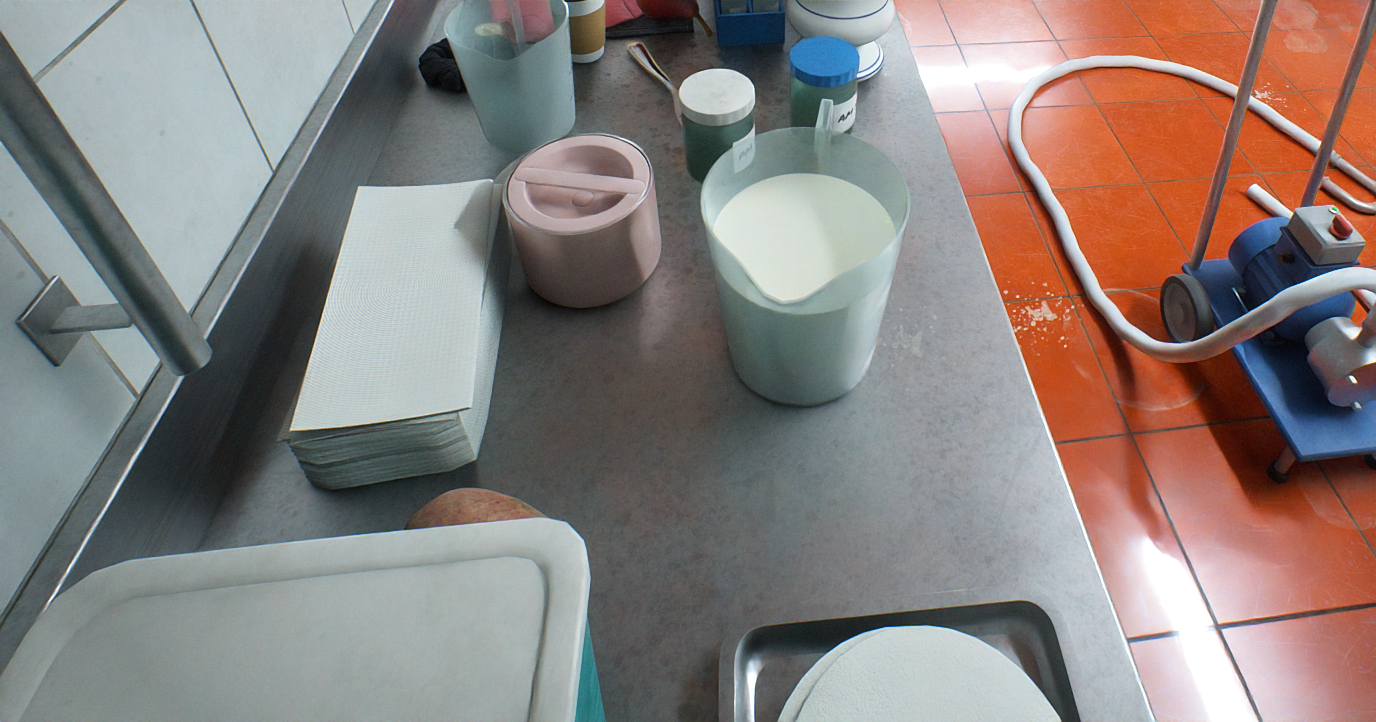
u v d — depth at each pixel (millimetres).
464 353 582
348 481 560
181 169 554
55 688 311
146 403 504
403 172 815
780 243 603
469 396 556
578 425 610
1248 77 1544
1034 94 2455
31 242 435
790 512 566
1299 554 1414
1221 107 2444
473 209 694
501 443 596
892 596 526
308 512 550
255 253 605
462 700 313
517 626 333
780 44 1030
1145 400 1643
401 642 327
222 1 609
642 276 704
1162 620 1321
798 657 494
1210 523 1450
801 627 495
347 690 314
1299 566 1398
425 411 545
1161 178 2181
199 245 569
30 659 316
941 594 509
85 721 304
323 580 344
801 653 496
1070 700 471
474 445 581
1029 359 1710
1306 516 1468
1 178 419
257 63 651
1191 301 1674
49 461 441
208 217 581
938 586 532
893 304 716
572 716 313
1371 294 1848
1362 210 2093
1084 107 2415
